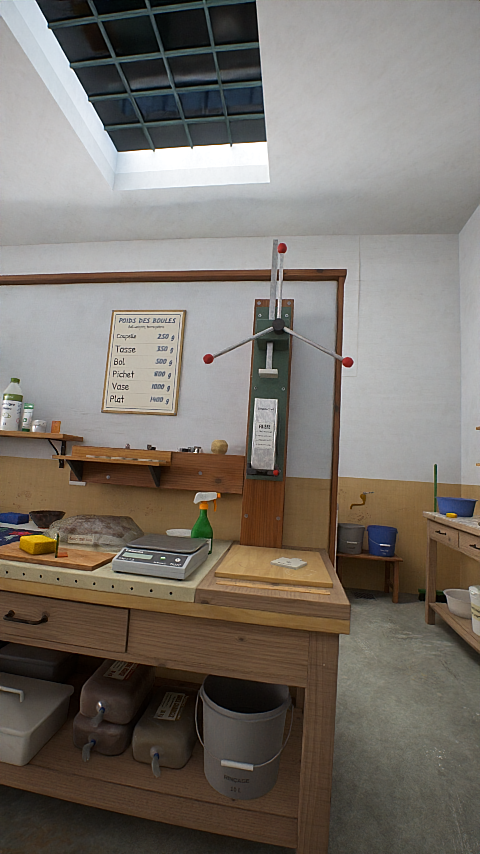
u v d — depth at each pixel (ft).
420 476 12.593
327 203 12.358
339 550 11.868
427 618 9.621
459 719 5.723
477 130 9.228
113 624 3.405
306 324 5.739
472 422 11.813
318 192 11.888
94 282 6.370
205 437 5.752
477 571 10.965
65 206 13.282
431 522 9.766
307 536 5.371
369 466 12.865
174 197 12.547
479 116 8.846
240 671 3.216
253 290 5.924
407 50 7.540
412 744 5.128
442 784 4.423
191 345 5.960
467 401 12.227
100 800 3.257
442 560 12.186
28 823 3.597
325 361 5.632
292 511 5.442
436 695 6.376
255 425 4.677
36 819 3.650
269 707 4.070
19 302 6.508
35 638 3.510
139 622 3.394
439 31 7.125
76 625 3.452
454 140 9.585
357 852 3.530
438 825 3.853
